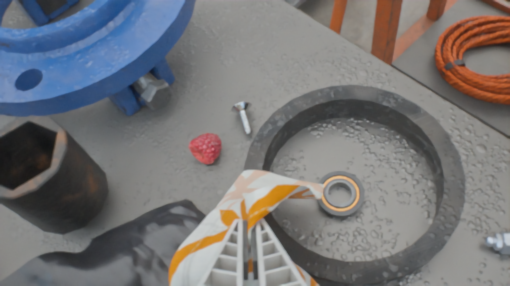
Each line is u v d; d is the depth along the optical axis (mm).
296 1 1461
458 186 294
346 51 397
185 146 368
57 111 341
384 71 380
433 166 322
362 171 336
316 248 311
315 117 356
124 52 340
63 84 332
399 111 329
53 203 285
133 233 302
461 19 1413
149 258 289
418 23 1451
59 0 460
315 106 344
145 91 361
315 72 389
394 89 370
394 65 1355
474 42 1321
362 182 331
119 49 343
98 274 275
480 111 1237
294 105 344
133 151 372
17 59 351
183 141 371
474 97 1256
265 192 179
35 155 318
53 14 466
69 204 296
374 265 275
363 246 307
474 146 334
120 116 392
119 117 392
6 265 334
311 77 387
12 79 341
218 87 395
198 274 191
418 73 1329
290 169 345
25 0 437
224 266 154
